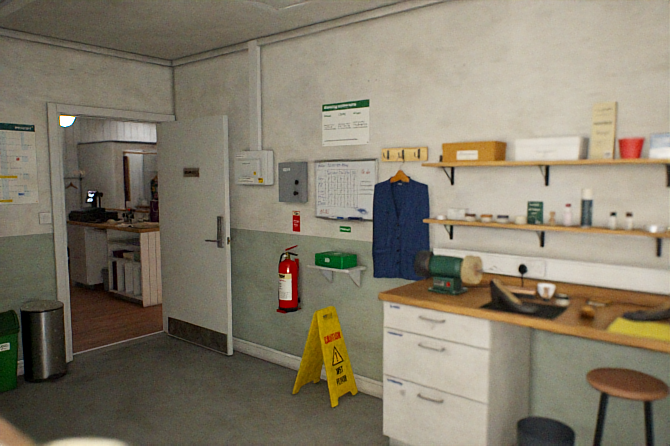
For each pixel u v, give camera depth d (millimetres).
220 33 3883
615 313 2340
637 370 2534
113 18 3510
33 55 3923
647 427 2163
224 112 4408
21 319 3821
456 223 2912
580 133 2621
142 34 3906
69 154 9381
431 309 2590
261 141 4133
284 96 3938
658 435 2497
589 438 2701
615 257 2560
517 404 2745
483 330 2416
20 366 3965
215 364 4186
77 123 9458
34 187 3980
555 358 2783
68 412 3338
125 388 3715
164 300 5039
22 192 3917
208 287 4478
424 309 2613
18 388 3718
